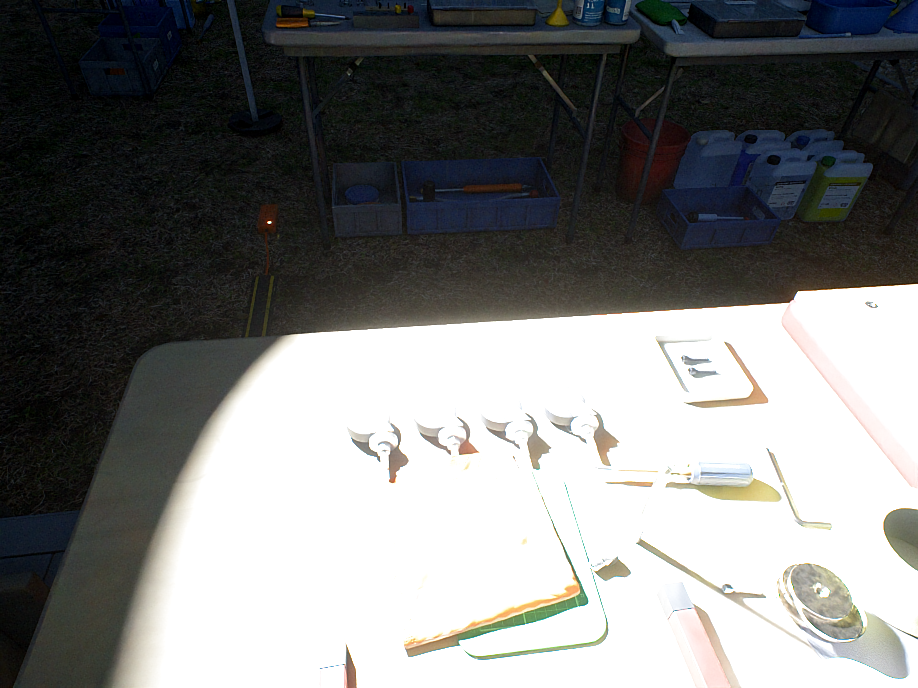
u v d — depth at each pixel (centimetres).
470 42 172.4
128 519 59.9
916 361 71.3
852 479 66.2
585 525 60.9
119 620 52.9
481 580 55.6
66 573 55.8
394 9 174.8
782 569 58.3
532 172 256.8
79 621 52.8
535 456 66.9
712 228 224.5
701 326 84.0
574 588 54.7
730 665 51.8
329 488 63.1
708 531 60.9
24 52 357.9
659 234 239.4
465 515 60.4
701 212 248.9
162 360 75.8
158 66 330.3
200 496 61.9
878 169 273.0
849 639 51.1
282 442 67.2
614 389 74.7
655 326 83.7
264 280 207.4
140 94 317.0
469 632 52.7
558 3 174.7
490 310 201.8
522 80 356.3
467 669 50.8
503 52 178.7
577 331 82.4
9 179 252.8
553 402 69.4
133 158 270.4
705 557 58.9
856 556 55.4
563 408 68.7
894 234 243.0
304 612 53.8
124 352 181.9
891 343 73.5
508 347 79.6
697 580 57.1
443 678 50.2
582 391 74.3
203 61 360.1
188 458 65.3
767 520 62.1
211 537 58.7
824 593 53.6
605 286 213.6
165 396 71.5
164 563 56.7
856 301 79.3
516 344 80.1
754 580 57.4
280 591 55.1
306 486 63.2
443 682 50.0
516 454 67.0
